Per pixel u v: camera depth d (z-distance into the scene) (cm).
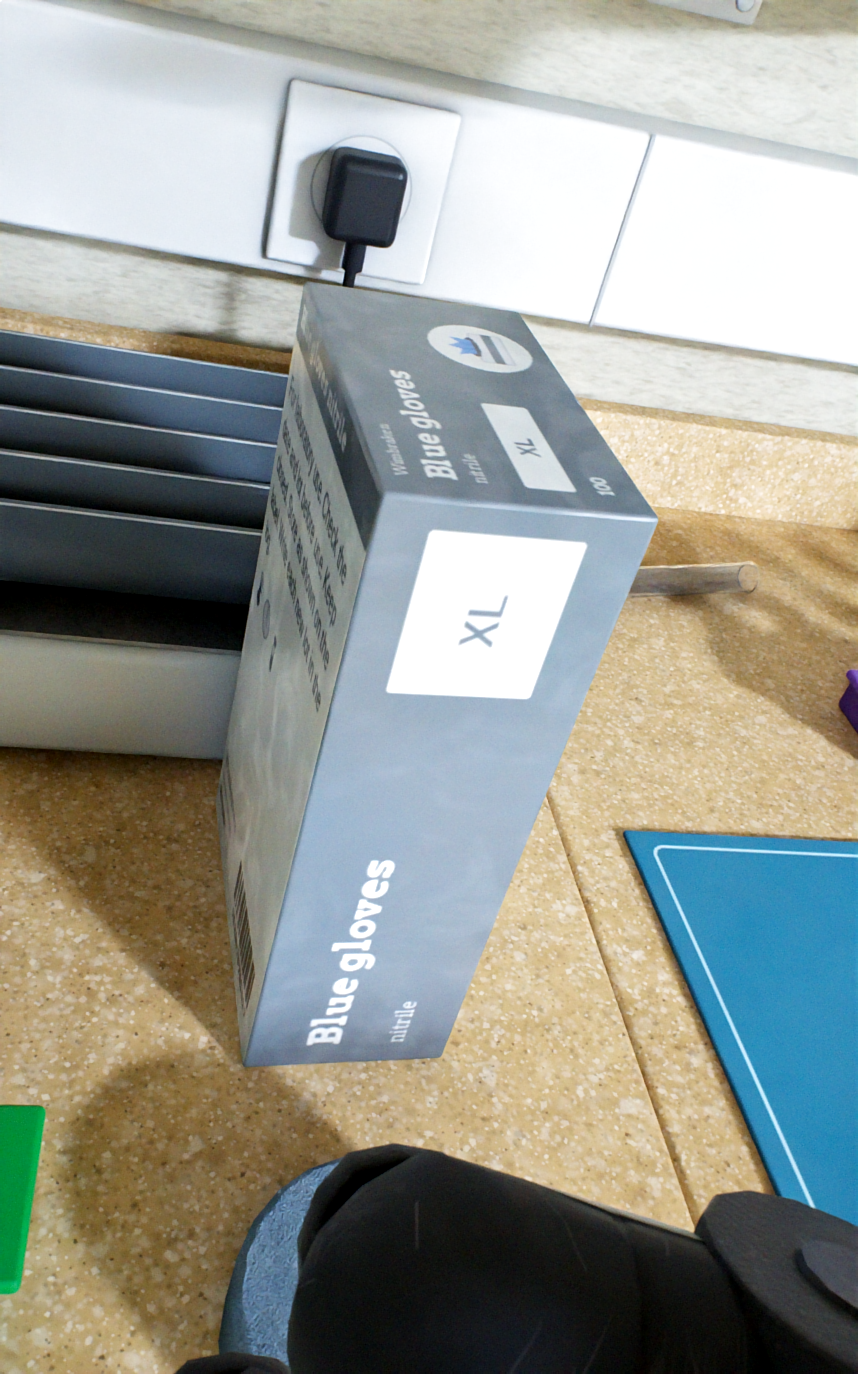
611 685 60.3
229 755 44.4
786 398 76.5
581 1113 39.8
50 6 53.4
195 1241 33.8
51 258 64.8
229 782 44.1
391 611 27.7
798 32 62.9
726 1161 39.6
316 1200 7.8
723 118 65.1
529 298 64.6
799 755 58.9
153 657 44.4
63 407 51.1
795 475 77.6
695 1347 6.7
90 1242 33.2
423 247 61.5
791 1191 39.0
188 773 48.5
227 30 57.3
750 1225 7.7
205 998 40.2
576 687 30.4
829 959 47.7
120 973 40.2
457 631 28.5
